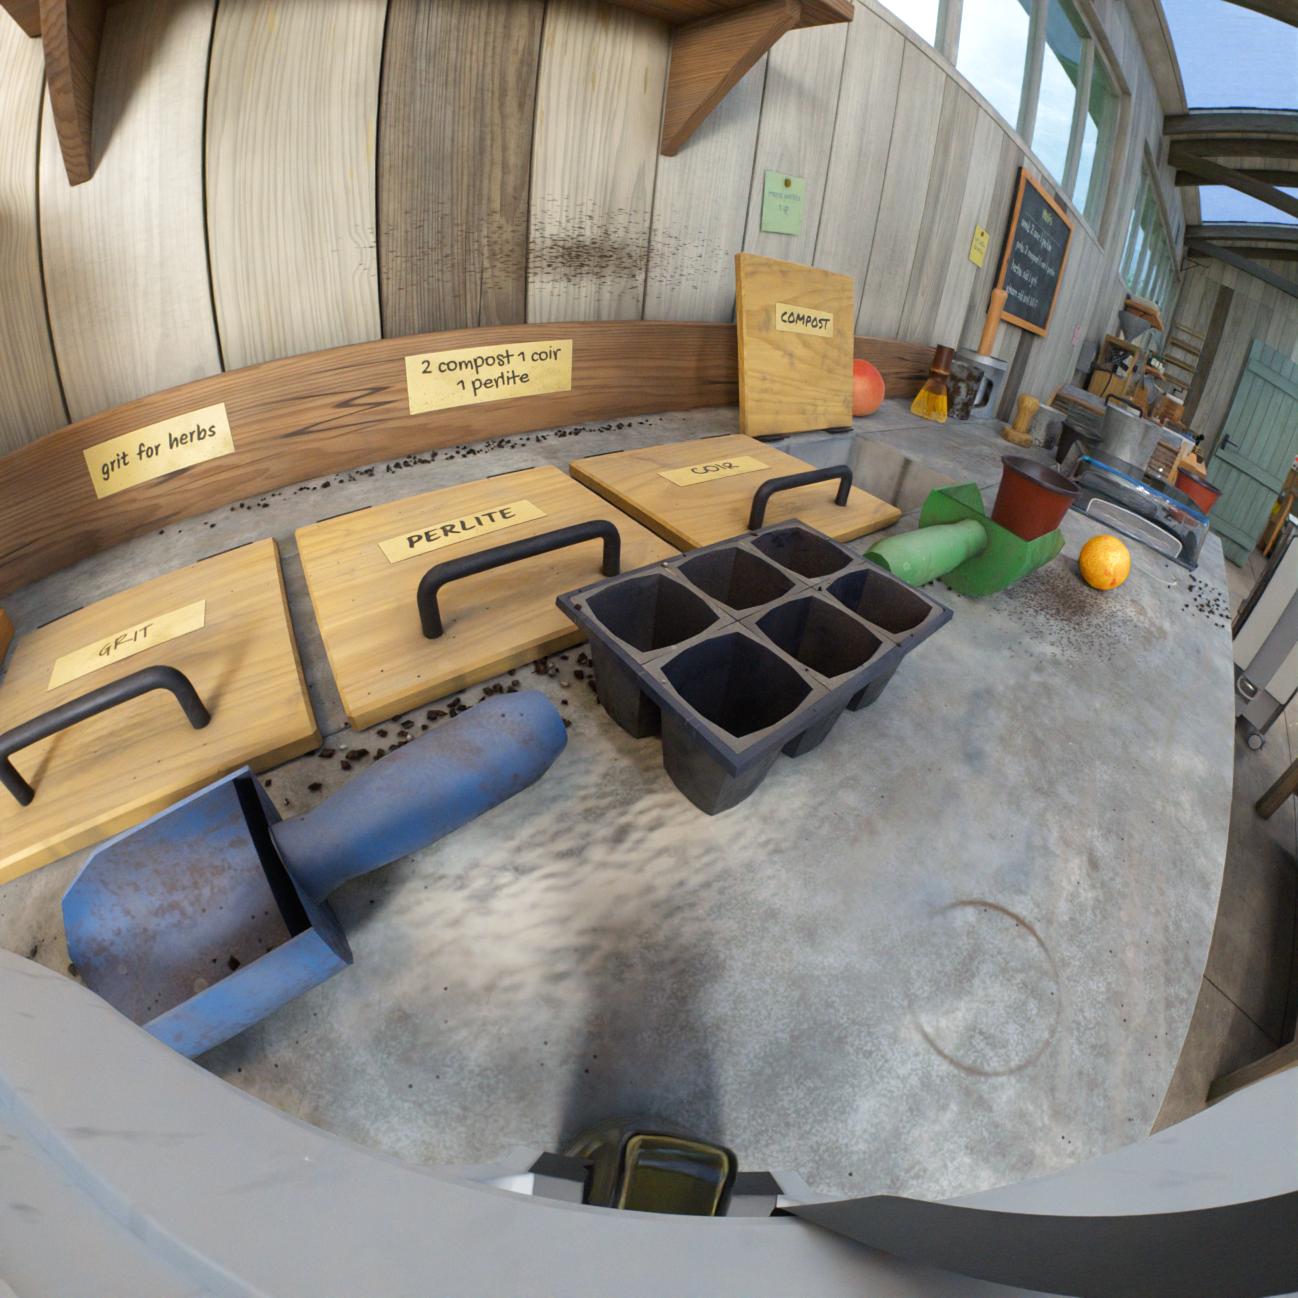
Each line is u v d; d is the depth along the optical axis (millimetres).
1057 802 201
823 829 186
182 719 169
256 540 301
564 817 180
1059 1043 121
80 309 202
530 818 178
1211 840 182
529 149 355
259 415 325
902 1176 96
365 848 124
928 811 195
